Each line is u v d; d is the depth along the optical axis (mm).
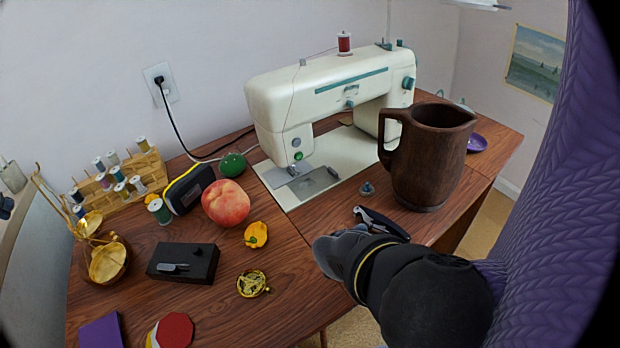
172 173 612
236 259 386
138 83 540
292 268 361
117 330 275
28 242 337
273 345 271
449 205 401
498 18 852
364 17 774
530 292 68
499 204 1162
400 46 485
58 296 357
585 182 62
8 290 218
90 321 294
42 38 346
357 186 480
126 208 524
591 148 61
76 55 419
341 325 871
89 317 300
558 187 83
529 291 69
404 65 461
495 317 89
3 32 265
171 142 668
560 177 83
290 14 649
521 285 78
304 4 652
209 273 349
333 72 394
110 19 425
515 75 910
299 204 464
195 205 497
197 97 644
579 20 52
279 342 273
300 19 672
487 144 487
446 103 352
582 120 66
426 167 336
